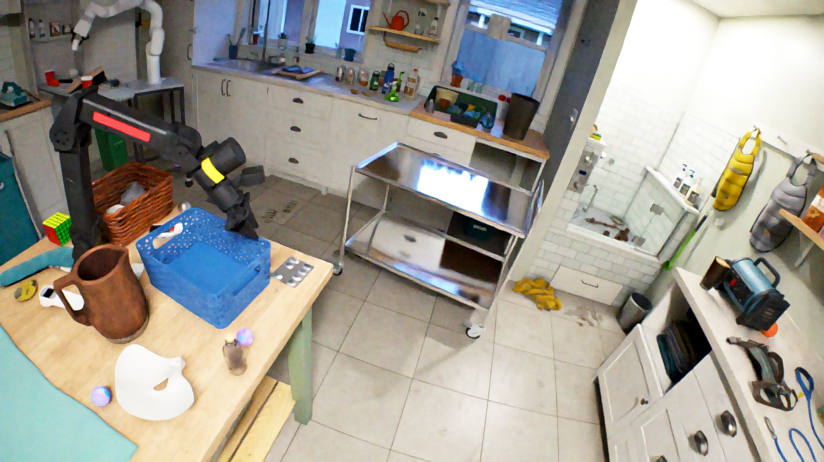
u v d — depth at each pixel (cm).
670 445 95.3
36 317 46.8
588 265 231.7
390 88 258.1
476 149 298.2
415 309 202.9
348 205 182.9
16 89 114.4
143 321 54.5
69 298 51.2
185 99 272.8
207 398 49.8
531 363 183.5
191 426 44.6
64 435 33.3
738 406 73.4
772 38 133.5
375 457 122.9
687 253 194.4
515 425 147.5
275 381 121.0
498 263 219.5
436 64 268.6
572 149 192.0
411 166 191.0
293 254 88.0
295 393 113.1
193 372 52.9
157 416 42.5
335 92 236.8
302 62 292.8
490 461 129.6
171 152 55.2
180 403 45.8
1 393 32.1
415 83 252.6
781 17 124.6
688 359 115.2
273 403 112.9
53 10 145.5
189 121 283.7
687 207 190.9
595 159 195.2
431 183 178.1
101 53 187.0
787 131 121.6
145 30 235.9
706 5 181.2
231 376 55.0
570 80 223.4
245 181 65.2
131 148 262.2
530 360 185.4
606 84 168.7
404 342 180.0
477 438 139.0
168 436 41.6
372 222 227.2
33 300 49.3
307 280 81.4
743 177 148.2
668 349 129.9
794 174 114.4
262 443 98.6
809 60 105.8
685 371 113.9
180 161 56.1
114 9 158.5
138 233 75.8
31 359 40.0
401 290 214.0
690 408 93.8
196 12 230.2
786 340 97.2
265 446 98.0
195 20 233.5
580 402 163.9
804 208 105.4
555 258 235.7
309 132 261.2
